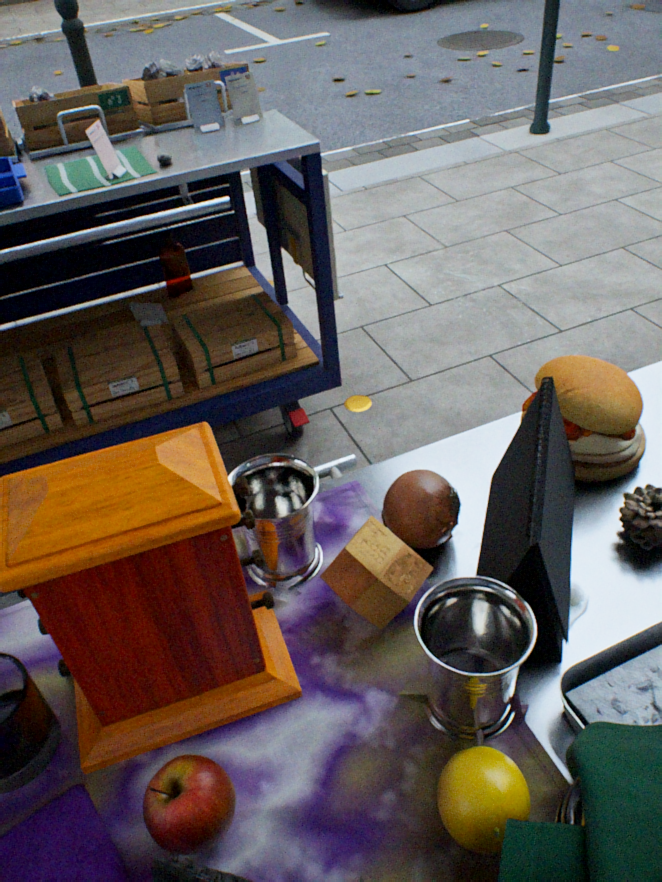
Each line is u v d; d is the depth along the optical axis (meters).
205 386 2.017
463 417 2.218
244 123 1.790
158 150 1.696
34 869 0.485
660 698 0.524
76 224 2.293
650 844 0.349
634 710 0.520
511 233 3.159
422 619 0.510
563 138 4.009
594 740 0.415
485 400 2.274
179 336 2.032
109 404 1.923
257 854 0.490
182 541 0.452
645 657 0.555
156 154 1.675
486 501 0.726
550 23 3.742
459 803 0.452
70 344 2.263
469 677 0.480
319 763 0.534
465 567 0.664
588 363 0.713
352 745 0.543
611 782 0.377
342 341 2.606
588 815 0.366
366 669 0.591
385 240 3.211
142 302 2.434
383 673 0.586
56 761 0.553
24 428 1.883
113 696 0.523
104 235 1.524
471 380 2.360
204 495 0.441
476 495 0.733
